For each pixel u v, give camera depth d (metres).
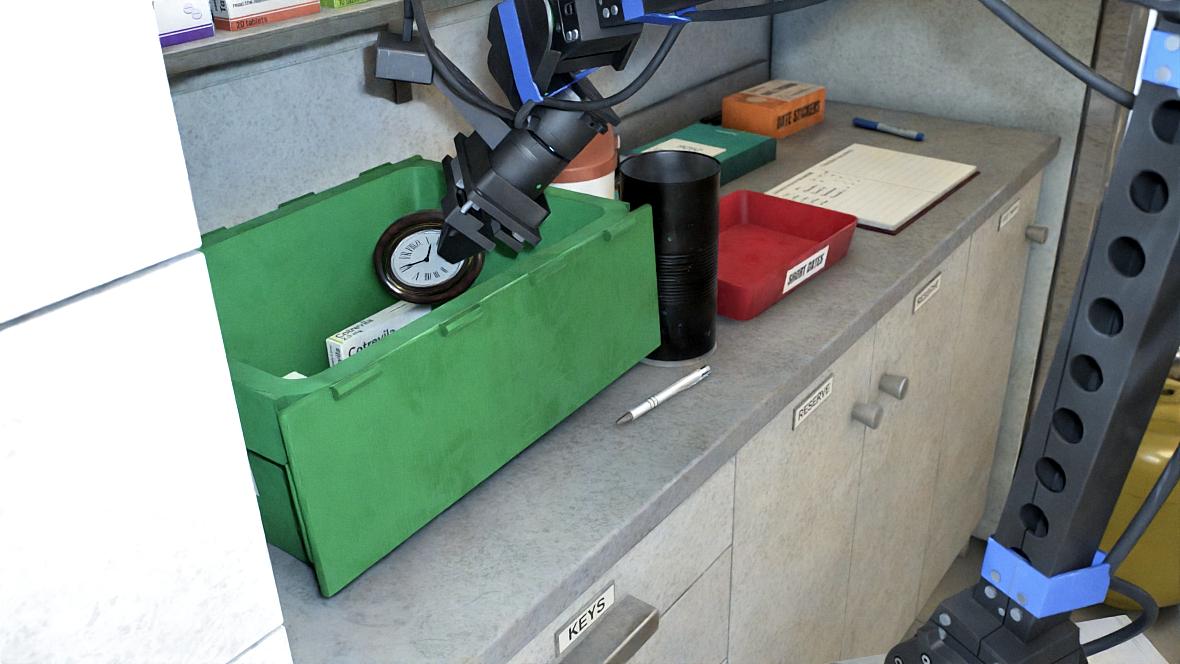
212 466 0.526
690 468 0.921
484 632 0.744
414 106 1.324
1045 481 0.482
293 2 0.875
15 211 0.414
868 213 1.409
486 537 0.839
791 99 1.752
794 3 0.574
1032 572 0.471
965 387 1.716
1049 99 1.752
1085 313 0.413
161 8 0.781
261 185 1.168
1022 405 1.995
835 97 1.989
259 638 0.582
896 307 1.325
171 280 0.480
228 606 0.558
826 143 1.727
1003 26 1.752
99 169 0.438
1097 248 0.400
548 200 1.011
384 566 0.811
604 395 1.031
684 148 1.611
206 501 0.528
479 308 0.791
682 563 1.005
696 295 1.048
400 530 0.772
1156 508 0.450
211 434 0.520
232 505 0.542
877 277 1.256
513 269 0.853
